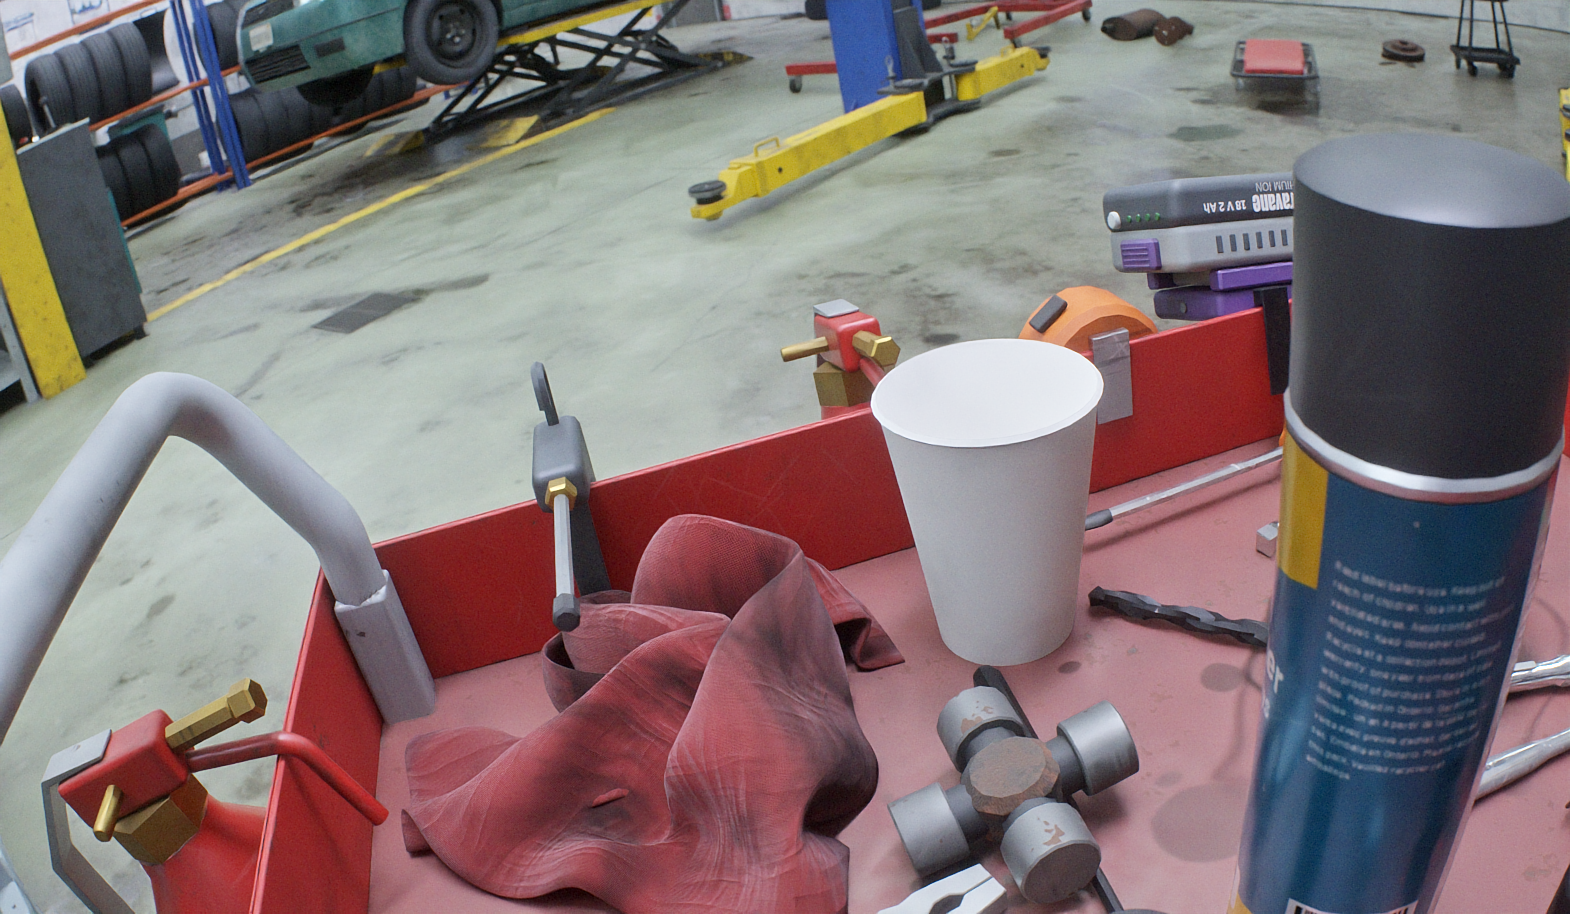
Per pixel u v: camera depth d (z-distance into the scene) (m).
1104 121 4.120
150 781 0.325
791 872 0.340
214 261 5.204
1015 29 5.766
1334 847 0.227
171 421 0.360
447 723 0.468
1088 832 0.319
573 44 6.673
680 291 3.088
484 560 0.478
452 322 3.268
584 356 2.783
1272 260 0.518
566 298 3.238
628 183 4.463
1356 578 0.196
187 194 7.244
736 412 2.327
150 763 0.322
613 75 6.540
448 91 9.313
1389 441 0.179
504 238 4.064
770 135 4.805
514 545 0.478
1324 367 0.188
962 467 0.385
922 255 2.999
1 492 2.901
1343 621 0.202
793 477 0.495
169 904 0.335
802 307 2.801
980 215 3.241
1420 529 0.181
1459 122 3.609
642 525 0.488
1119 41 5.907
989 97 4.832
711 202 3.471
